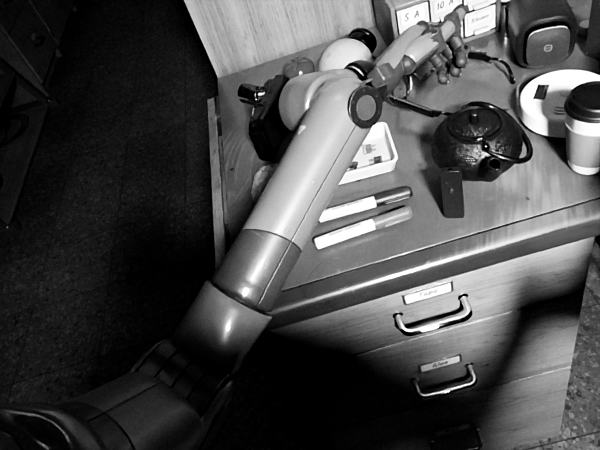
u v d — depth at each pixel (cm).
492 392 99.7
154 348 49.7
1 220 237.8
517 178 70.8
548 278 76.7
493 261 66.4
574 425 127.9
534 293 78.9
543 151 72.8
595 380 133.3
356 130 54.7
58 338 188.1
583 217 64.3
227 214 83.8
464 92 85.5
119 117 280.1
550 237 64.8
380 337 80.8
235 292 51.6
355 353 82.8
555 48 80.5
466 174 67.5
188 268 194.2
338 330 77.7
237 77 107.3
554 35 79.1
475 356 89.4
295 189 53.2
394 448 110.8
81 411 33.3
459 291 75.6
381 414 99.0
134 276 198.7
